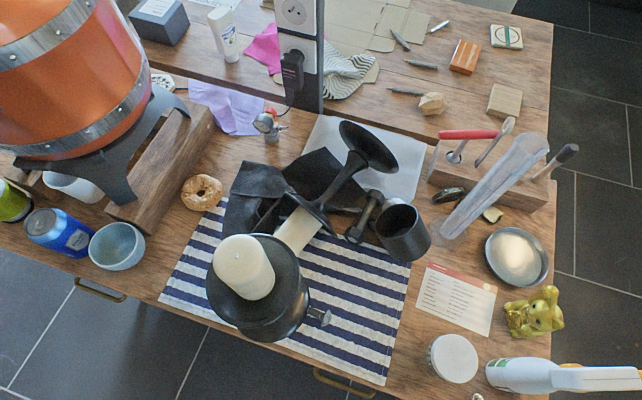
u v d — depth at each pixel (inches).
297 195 24.86
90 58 17.73
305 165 28.68
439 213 28.57
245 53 39.74
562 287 59.94
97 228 27.44
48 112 17.80
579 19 92.23
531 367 19.41
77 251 24.96
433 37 41.66
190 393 51.76
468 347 20.32
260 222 25.43
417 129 35.39
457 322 24.71
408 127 35.48
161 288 25.43
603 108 78.39
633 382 15.32
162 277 25.79
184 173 28.93
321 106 35.02
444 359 20.01
